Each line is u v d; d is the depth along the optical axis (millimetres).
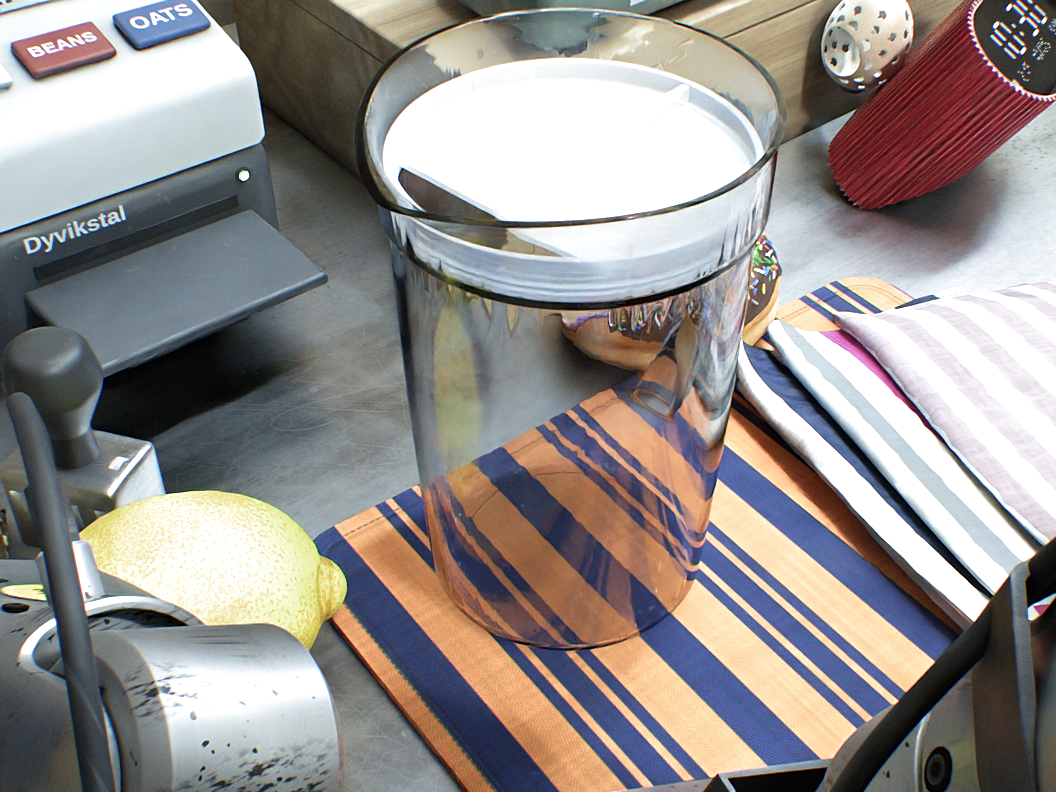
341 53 692
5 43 570
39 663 304
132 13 587
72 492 496
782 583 519
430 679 484
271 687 275
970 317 617
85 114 557
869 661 493
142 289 581
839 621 506
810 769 338
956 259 685
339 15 675
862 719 474
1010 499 528
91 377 478
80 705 240
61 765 259
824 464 544
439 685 482
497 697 478
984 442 552
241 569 441
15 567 361
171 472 566
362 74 684
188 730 258
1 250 563
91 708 240
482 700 477
